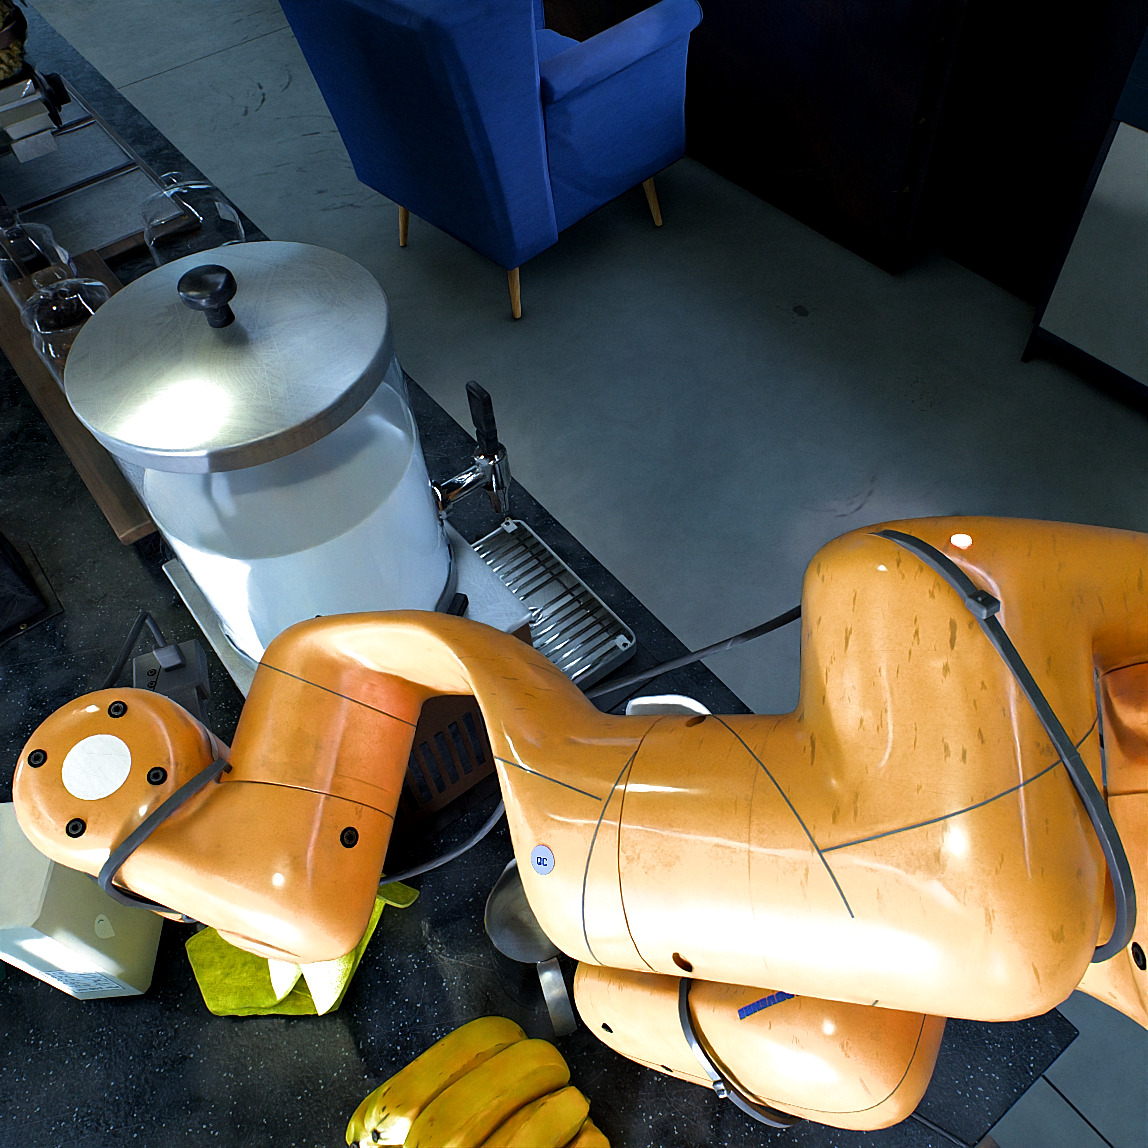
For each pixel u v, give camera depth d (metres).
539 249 2.522
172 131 3.494
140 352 0.557
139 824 0.373
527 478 2.349
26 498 1.151
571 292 2.781
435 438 1.169
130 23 4.067
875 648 0.269
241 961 0.797
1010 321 2.581
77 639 1.020
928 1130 0.703
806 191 2.759
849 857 0.254
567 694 0.353
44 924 0.650
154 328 0.567
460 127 2.154
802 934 0.262
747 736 0.292
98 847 0.370
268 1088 0.747
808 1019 0.397
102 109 1.727
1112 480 2.226
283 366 0.544
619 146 2.538
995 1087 0.716
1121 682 0.321
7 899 0.649
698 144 3.021
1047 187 2.377
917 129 2.347
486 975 0.787
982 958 0.242
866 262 2.776
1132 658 0.314
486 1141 0.600
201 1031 0.776
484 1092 0.612
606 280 2.804
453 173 2.306
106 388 0.546
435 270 2.887
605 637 0.968
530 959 0.790
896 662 0.263
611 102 2.421
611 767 0.303
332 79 2.425
